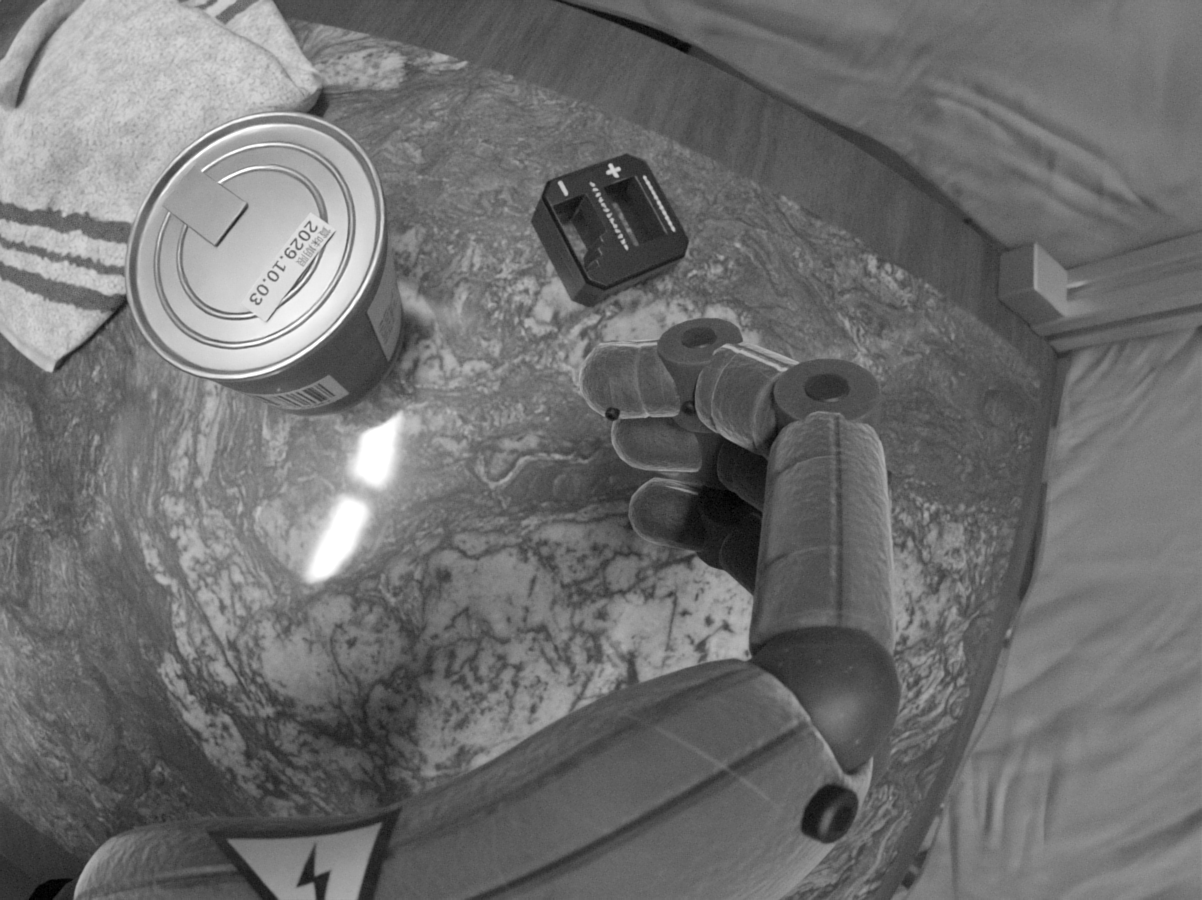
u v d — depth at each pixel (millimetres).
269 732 224
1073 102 200
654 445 127
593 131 271
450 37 256
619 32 278
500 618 253
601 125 272
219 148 132
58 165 154
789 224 296
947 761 317
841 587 63
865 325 305
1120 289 267
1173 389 253
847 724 53
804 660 58
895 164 494
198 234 131
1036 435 343
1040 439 344
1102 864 177
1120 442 289
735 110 292
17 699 183
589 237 257
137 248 126
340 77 241
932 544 312
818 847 53
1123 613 253
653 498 138
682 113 284
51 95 140
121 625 208
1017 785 270
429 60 252
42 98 137
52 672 193
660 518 136
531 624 256
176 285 130
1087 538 302
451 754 244
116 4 154
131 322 215
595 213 241
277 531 231
